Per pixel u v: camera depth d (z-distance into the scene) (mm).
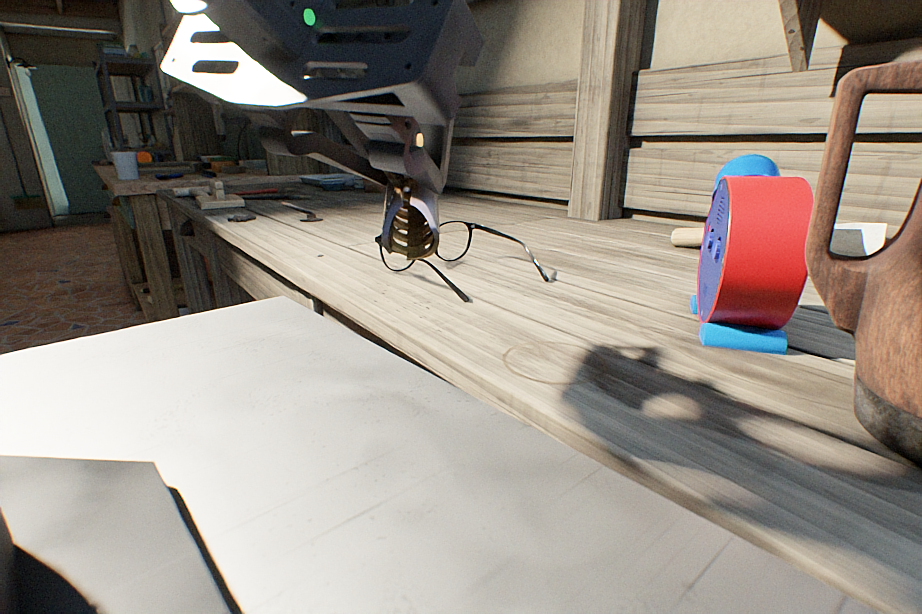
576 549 148
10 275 4105
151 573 131
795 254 310
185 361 279
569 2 911
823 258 242
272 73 195
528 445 198
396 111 187
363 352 287
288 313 353
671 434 249
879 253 238
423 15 167
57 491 163
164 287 1712
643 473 226
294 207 879
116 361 280
